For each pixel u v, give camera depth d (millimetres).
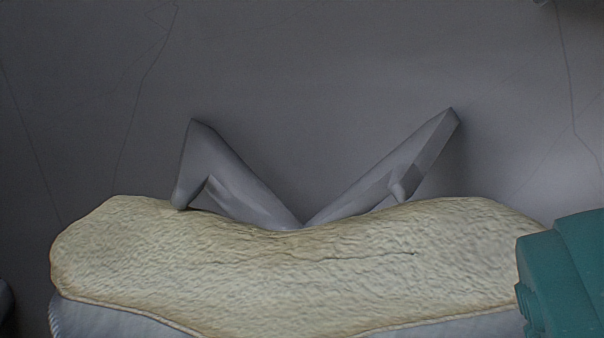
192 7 140
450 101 138
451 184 141
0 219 154
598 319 83
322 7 137
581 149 137
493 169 139
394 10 136
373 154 142
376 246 118
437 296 116
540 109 136
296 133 143
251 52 140
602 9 131
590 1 131
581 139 136
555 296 87
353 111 140
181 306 119
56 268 132
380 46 137
